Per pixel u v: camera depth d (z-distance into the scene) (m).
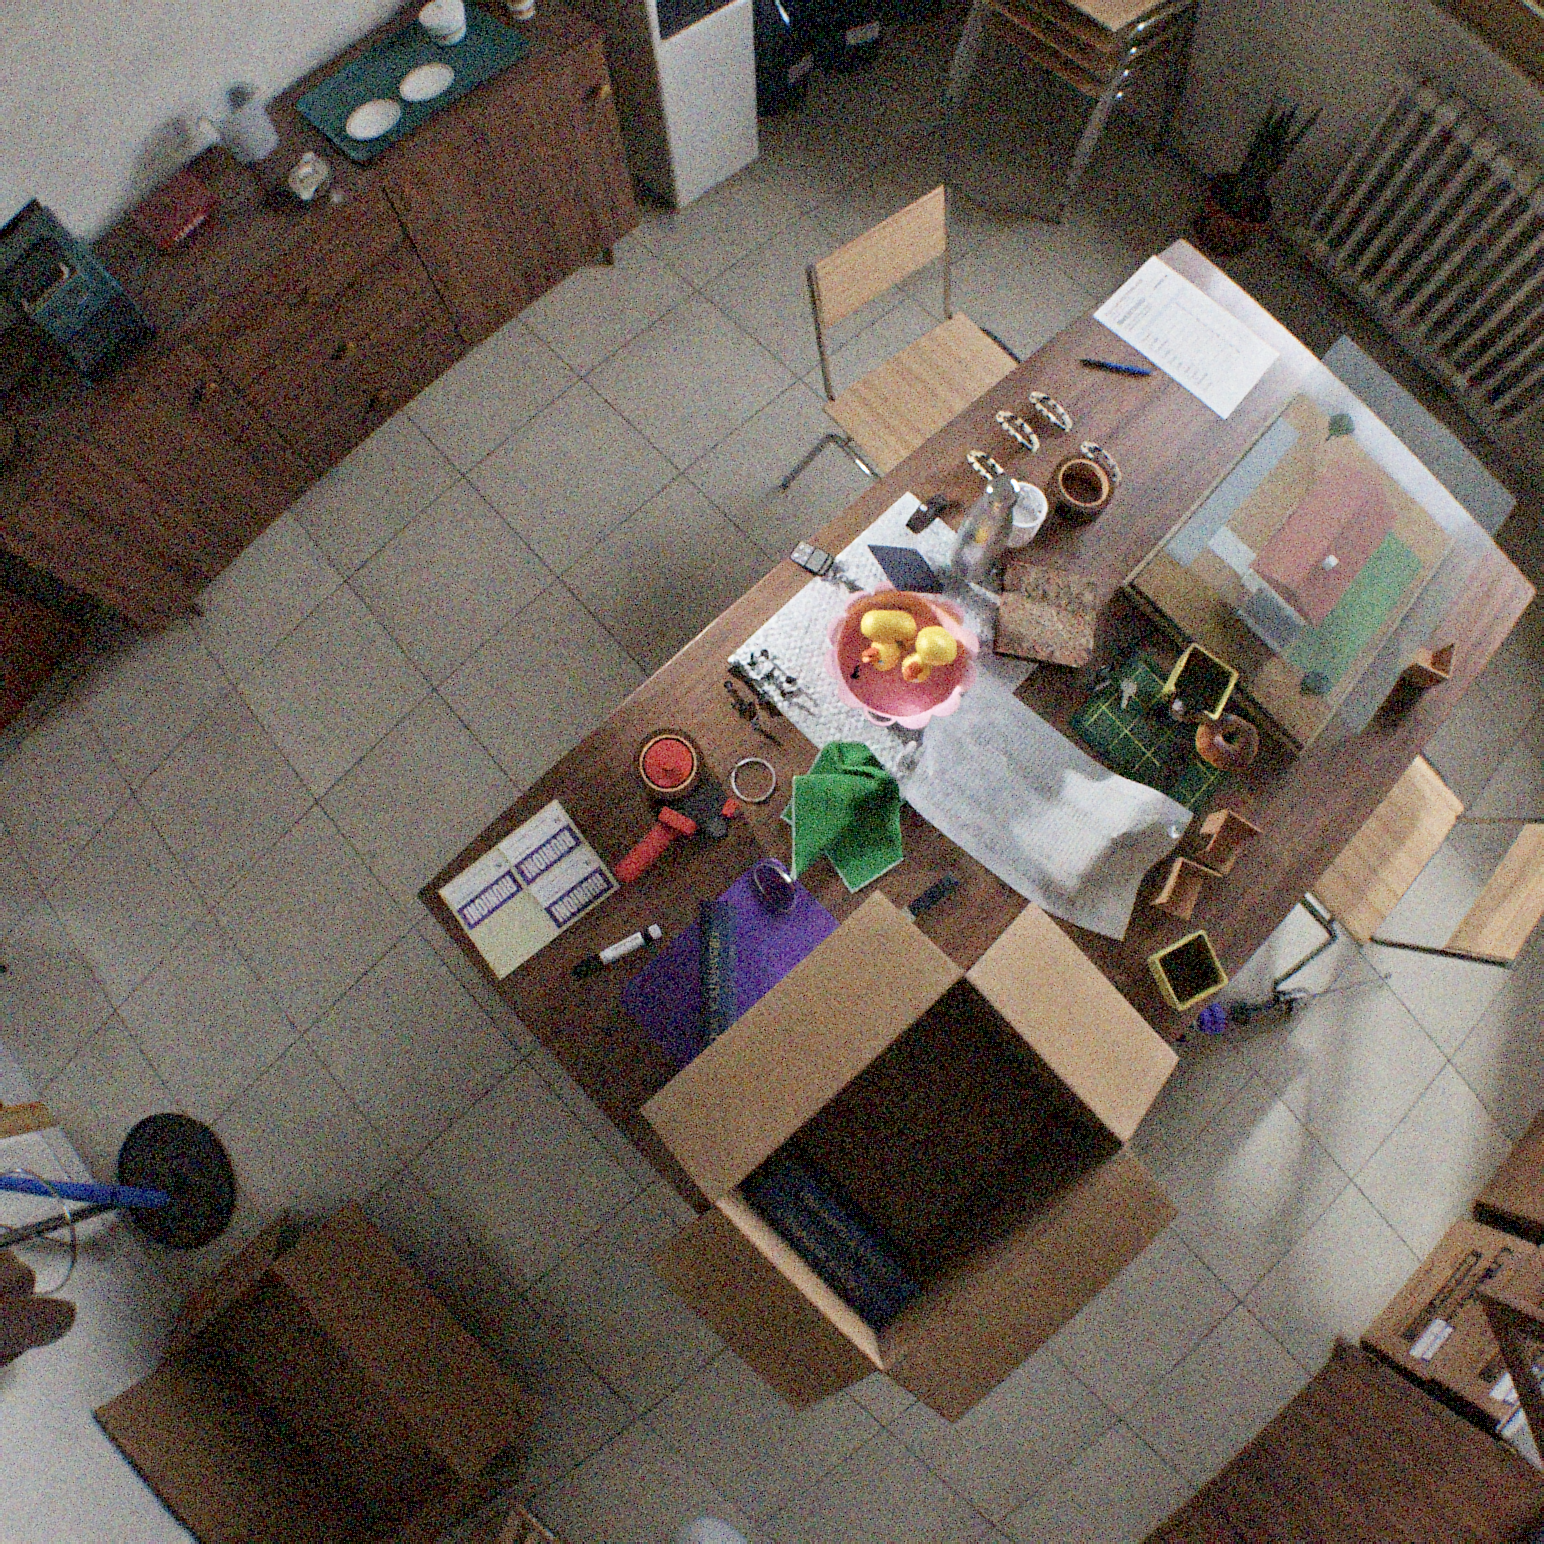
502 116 1.664
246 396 1.776
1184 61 2.063
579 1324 2.007
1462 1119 2.039
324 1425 1.955
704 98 2.106
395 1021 2.120
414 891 2.166
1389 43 1.699
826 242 2.426
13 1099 2.088
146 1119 2.055
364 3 1.603
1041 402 1.514
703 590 2.268
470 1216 2.048
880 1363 1.038
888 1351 1.063
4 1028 2.118
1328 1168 2.033
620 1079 1.370
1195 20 1.904
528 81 1.622
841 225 2.435
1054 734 1.441
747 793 1.433
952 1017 1.366
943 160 2.474
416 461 2.338
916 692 1.449
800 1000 1.131
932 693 1.449
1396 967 2.104
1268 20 1.901
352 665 2.254
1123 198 2.451
